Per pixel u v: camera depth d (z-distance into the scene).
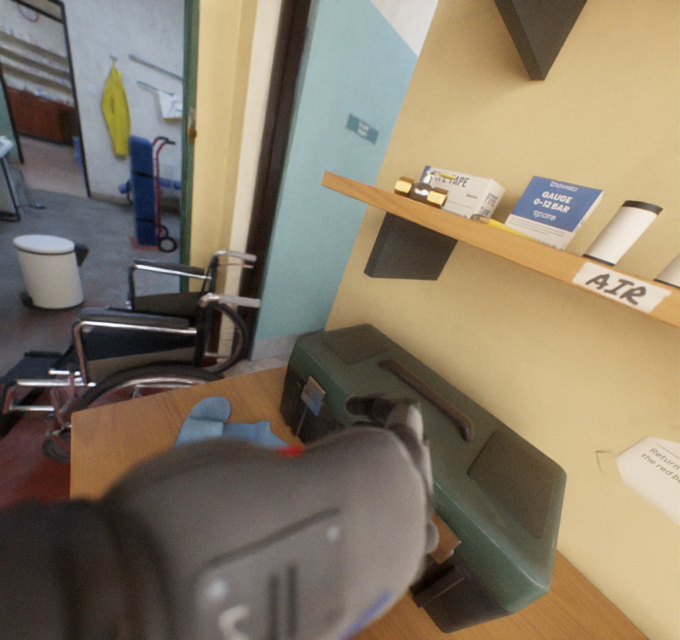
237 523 0.063
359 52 1.213
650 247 0.340
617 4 0.340
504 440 0.363
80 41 3.061
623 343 0.367
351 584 0.078
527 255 0.229
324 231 1.668
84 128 3.439
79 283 1.827
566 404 0.420
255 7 0.990
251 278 1.570
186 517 0.060
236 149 1.240
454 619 0.290
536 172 0.419
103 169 3.749
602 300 0.378
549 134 0.403
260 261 1.554
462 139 0.496
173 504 0.061
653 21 0.321
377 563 0.083
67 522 0.052
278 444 0.447
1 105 3.779
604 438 0.391
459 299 0.530
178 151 4.124
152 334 1.165
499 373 0.489
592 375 0.394
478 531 0.254
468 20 0.468
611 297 0.193
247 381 0.551
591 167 0.373
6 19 5.318
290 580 0.066
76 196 3.712
